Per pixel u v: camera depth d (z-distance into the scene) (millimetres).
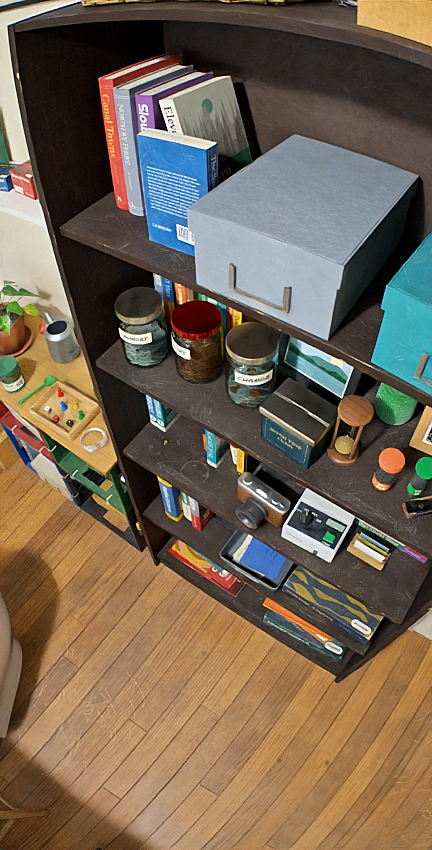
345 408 812
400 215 668
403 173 647
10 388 1546
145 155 624
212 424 953
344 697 1674
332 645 1633
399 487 874
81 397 1528
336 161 659
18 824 1368
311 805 1451
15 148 1224
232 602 1797
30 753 1554
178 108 621
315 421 841
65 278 857
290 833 1389
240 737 1609
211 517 1593
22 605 1878
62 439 1479
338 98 638
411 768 1497
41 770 1518
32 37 505
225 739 1606
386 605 1085
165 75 637
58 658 1767
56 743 1584
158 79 632
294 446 875
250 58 658
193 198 639
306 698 1680
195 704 1679
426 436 891
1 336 1562
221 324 919
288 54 619
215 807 1461
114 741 1599
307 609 1431
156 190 663
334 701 1668
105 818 1424
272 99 702
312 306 599
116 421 1229
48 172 698
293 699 1680
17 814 1245
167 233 716
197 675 1737
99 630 1830
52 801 1448
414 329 530
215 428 948
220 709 1668
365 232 560
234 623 1842
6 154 1228
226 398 985
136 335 948
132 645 1799
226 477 1271
